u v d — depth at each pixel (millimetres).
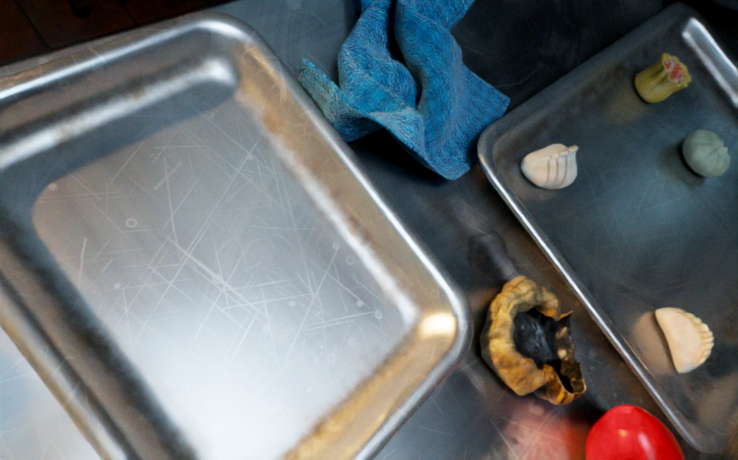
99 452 200
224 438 238
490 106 390
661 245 417
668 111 491
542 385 292
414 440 276
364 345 283
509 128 362
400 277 301
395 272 301
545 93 390
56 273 234
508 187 340
